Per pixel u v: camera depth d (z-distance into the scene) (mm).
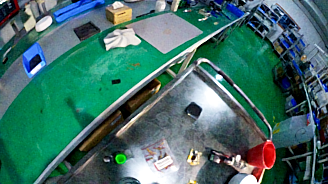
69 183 197
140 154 299
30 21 326
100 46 435
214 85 469
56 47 379
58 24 454
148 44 500
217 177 309
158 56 478
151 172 282
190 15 790
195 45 586
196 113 382
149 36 526
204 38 650
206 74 465
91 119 305
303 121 947
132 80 397
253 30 4331
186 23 687
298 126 1041
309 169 554
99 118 313
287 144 1122
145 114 356
